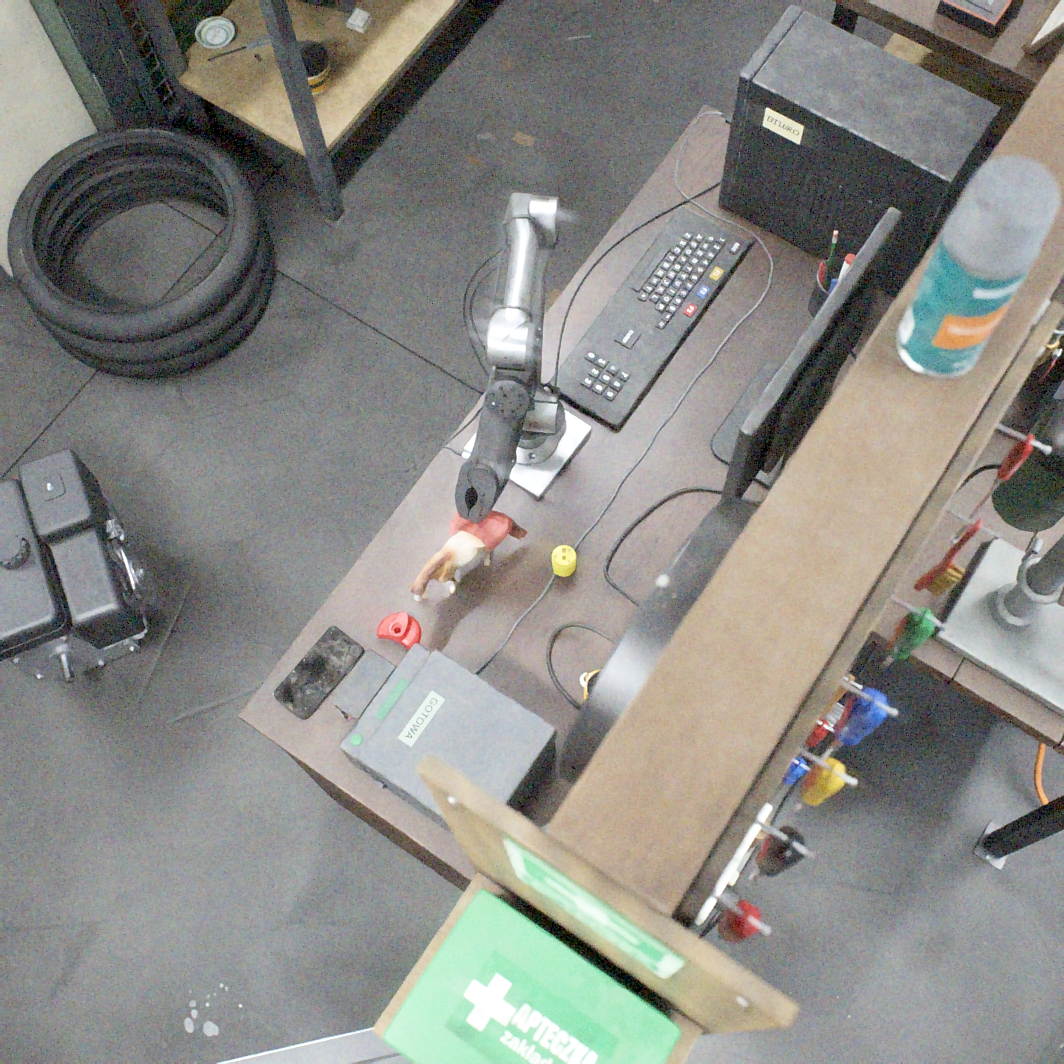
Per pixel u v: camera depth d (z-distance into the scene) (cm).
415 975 136.1
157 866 275.2
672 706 92.1
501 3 358.6
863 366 101.7
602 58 351.0
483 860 123.7
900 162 206.9
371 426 312.0
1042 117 109.9
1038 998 262.1
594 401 228.6
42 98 306.0
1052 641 203.7
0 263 324.7
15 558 255.0
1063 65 111.8
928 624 114.1
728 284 238.8
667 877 87.8
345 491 305.9
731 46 351.5
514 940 130.0
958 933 266.9
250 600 296.5
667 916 87.9
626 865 88.1
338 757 208.2
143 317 296.1
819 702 99.1
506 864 111.9
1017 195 84.1
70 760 283.9
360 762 194.1
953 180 204.7
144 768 282.9
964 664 205.5
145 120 326.4
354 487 306.3
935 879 270.9
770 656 93.3
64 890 273.8
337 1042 227.8
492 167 338.7
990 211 83.7
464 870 201.4
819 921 268.3
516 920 130.7
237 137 343.8
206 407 314.8
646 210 245.1
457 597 217.7
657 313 234.8
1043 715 202.3
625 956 116.8
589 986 128.3
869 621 101.3
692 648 93.6
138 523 304.0
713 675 92.8
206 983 266.4
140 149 322.0
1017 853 272.5
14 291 327.8
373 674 200.5
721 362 232.9
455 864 201.7
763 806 96.3
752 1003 86.2
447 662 196.8
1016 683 202.1
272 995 265.3
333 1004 264.4
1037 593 191.7
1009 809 275.9
